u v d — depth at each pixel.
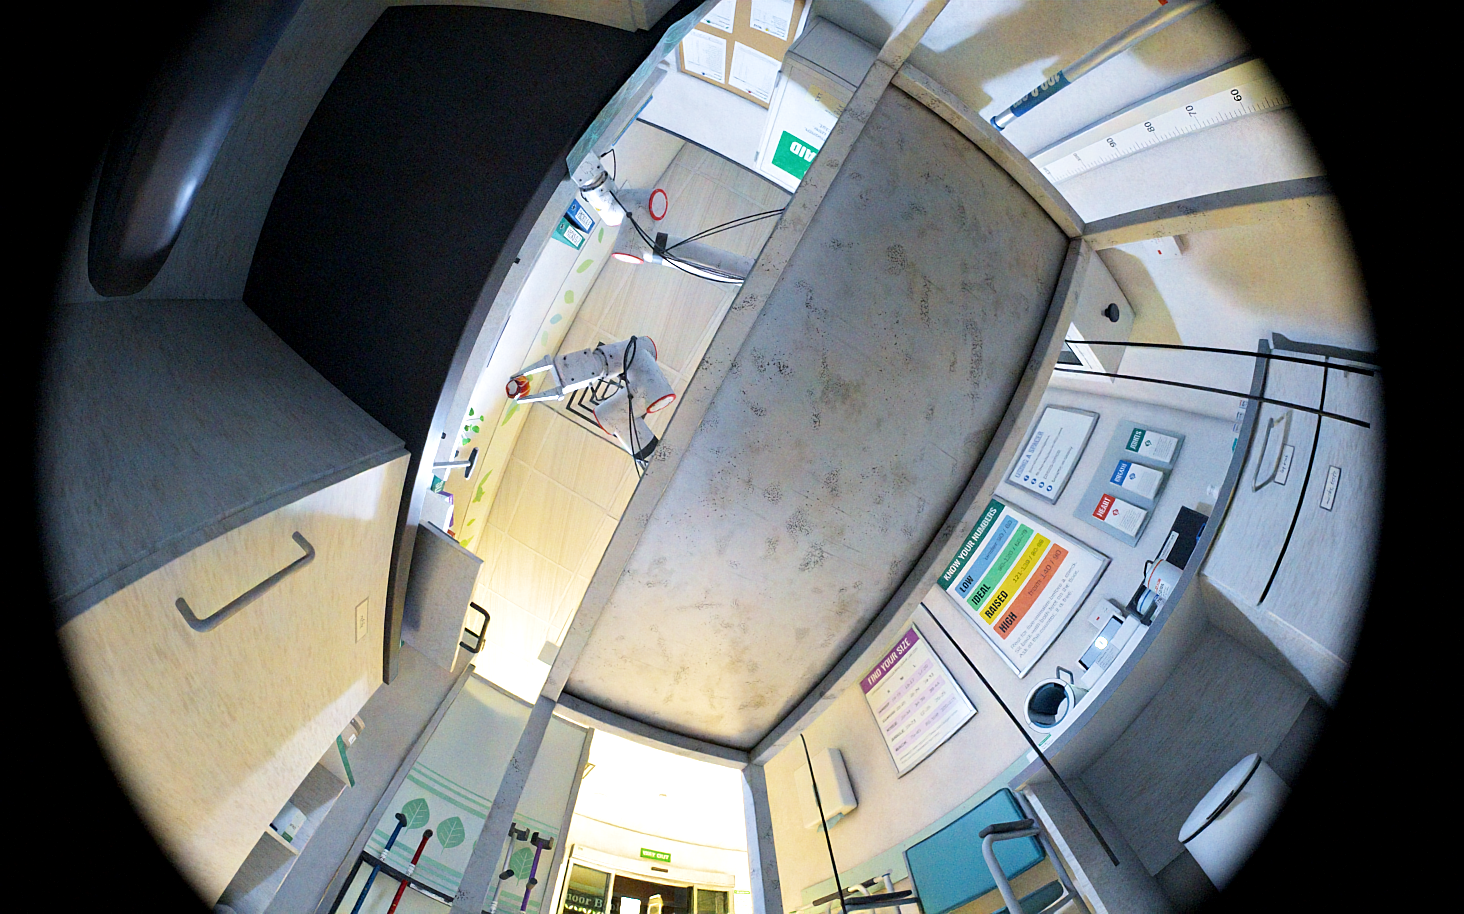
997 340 0.367
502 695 1.671
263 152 0.217
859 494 0.408
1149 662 0.384
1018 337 0.366
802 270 0.352
